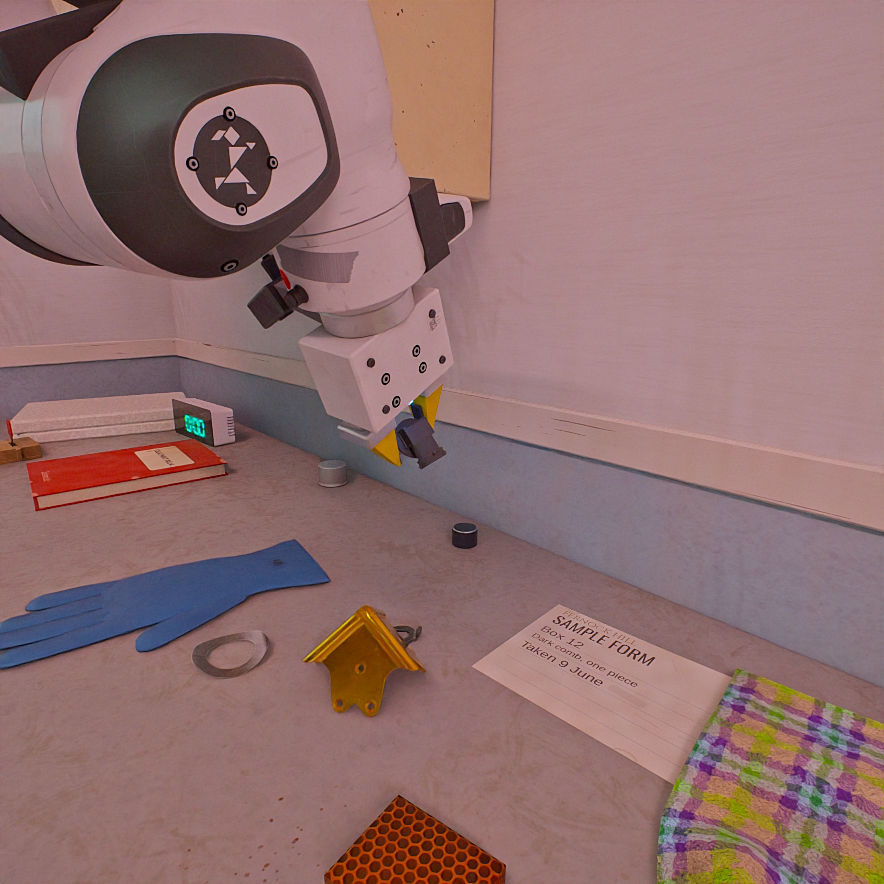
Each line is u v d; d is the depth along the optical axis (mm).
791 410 360
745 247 364
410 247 316
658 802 265
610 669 360
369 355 341
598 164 430
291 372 847
